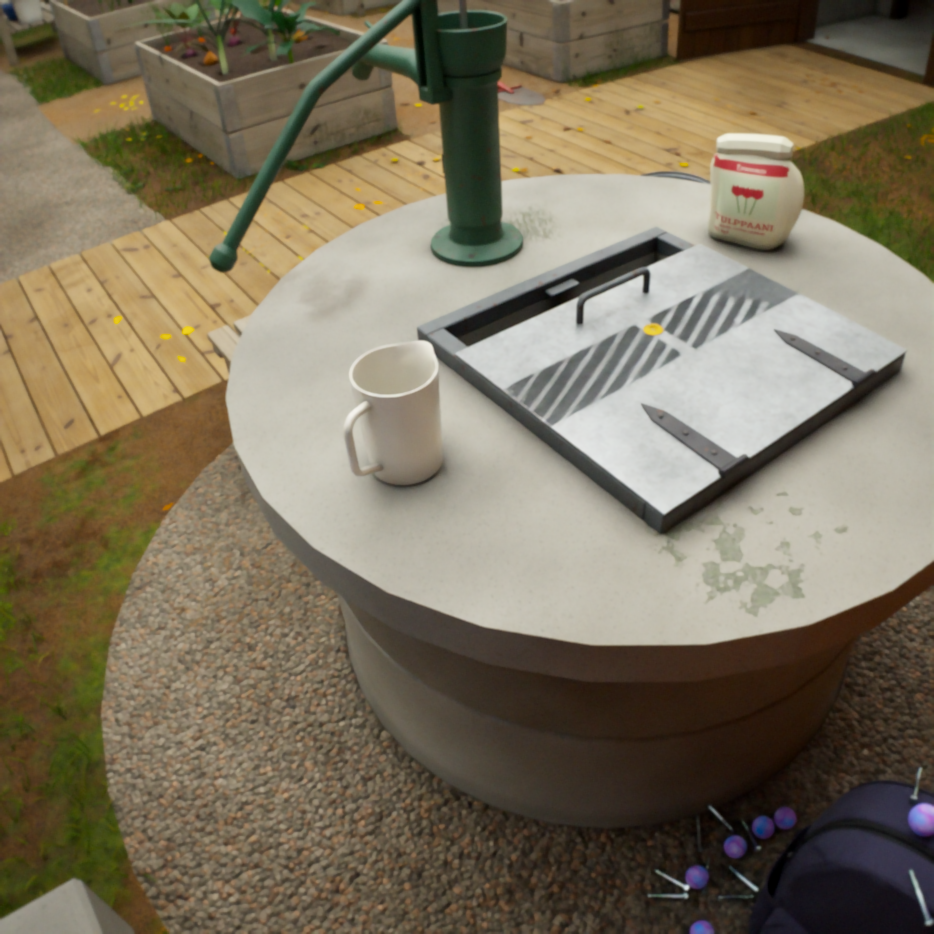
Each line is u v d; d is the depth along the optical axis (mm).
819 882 929
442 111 1335
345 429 950
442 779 1410
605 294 1303
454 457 1088
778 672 1112
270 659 1613
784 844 1276
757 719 1187
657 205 1619
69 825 1309
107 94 4649
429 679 1214
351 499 1039
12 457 2127
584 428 1062
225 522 1906
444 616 905
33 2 5475
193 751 1464
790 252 1458
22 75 5268
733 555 937
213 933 1214
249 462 1101
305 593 1736
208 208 3236
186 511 1939
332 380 1229
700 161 3336
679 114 3773
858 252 1453
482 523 997
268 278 2763
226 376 2345
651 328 1225
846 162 3296
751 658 882
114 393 2317
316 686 1562
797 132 3572
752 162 1378
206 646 1642
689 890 1234
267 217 3126
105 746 1477
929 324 1270
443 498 1032
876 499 989
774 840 1283
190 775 1427
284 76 3304
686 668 879
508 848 1308
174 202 3271
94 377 2385
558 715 1130
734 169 1389
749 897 1212
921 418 1098
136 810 1376
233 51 3750
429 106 3995
